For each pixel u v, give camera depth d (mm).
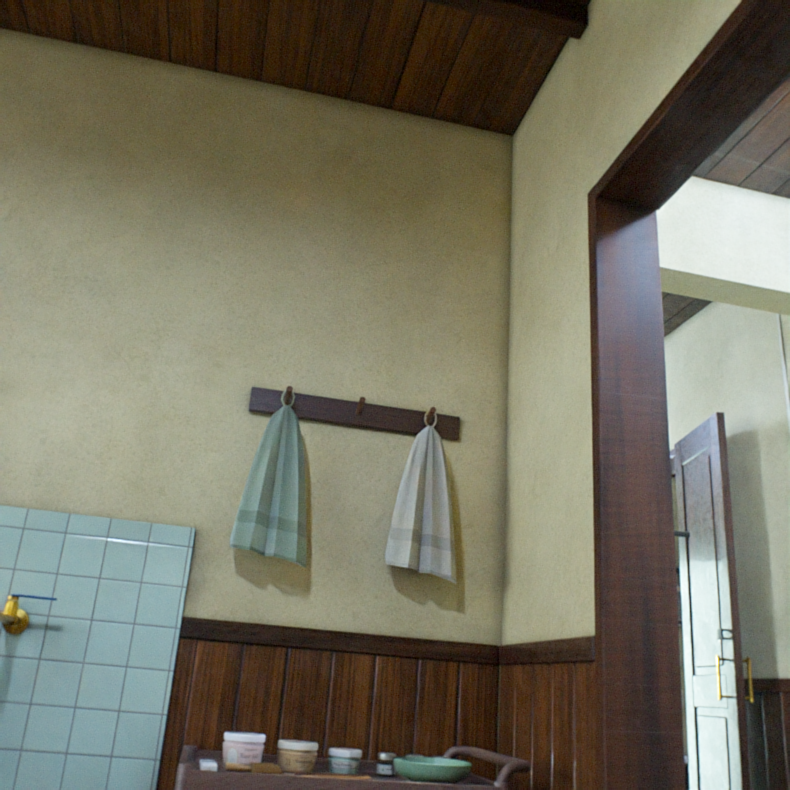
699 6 1535
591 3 2119
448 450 2242
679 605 5874
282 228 2356
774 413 3103
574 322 1929
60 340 2093
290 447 2059
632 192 1861
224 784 1412
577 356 1882
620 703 1501
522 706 1885
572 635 1691
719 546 3071
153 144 2351
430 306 2382
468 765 1604
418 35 2284
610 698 1500
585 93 2072
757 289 2724
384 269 2388
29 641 1828
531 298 2260
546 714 1748
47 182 2234
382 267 2389
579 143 2064
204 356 2170
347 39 2318
